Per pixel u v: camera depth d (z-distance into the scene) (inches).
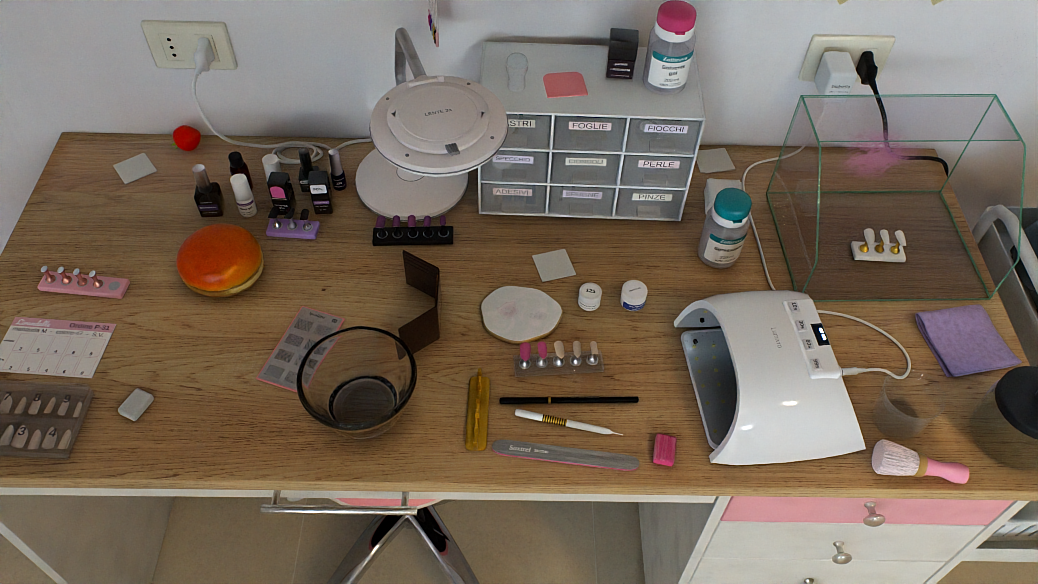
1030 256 46.74
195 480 39.64
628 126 44.74
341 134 54.20
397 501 51.29
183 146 52.26
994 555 62.73
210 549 68.19
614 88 45.49
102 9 47.25
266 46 49.07
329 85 51.20
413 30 48.18
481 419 41.73
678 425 41.94
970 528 46.47
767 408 38.76
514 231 49.62
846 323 46.02
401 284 47.02
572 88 45.32
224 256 45.08
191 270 44.90
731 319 41.08
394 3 46.85
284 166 52.53
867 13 47.25
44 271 45.45
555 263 48.08
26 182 57.64
